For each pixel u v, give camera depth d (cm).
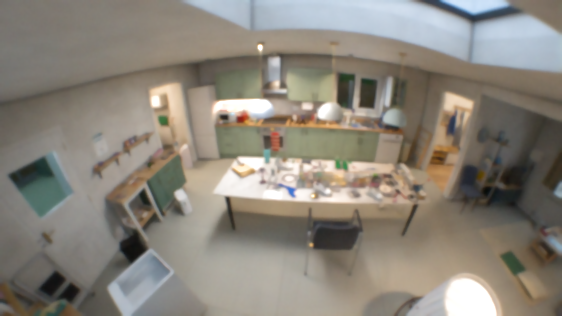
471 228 235.4
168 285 110.6
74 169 132.9
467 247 204.0
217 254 227.2
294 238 258.4
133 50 85.1
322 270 211.7
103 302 121.5
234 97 414.5
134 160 248.6
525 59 48.6
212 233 259.2
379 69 379.7
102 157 179.9
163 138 509.3
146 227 250.6
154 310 94.9
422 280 178.3
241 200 329.7
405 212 294.4
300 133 418.5
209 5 56.3
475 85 214.8
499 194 246.9
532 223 199.6
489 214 254.5
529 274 117.0
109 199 182.6
